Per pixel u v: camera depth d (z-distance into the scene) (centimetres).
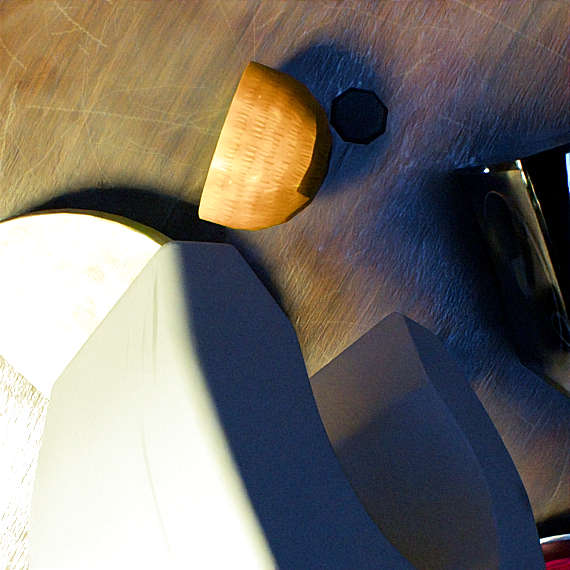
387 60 24.3
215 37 25.0
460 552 15.1
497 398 27.8
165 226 27.7
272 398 12.9
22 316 26.5
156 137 26.6
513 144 24.5
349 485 12.7
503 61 23.5
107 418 15.0
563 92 23.4
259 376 13.1
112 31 25.4
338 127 25.3
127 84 26.1
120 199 27.6
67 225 25.4
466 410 16.3
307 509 11.9
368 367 18.4
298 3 24.1
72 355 26.7
